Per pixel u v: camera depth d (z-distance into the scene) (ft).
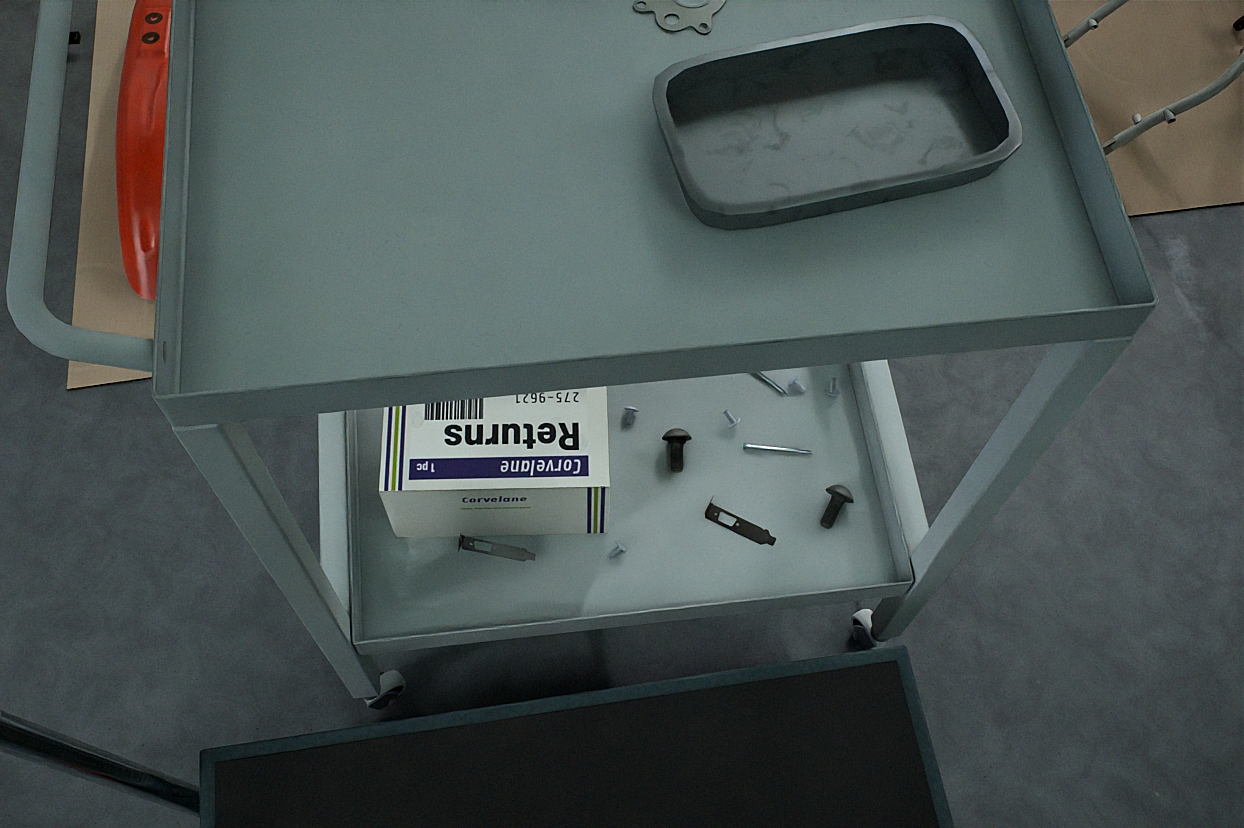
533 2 3.039
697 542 4.235
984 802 4.649
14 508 5.085
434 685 4.798
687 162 2.708
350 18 3.002
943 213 2.784
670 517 4.274
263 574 4.983
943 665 4.881
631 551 4.215
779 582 4.178
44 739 3.016
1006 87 2.953
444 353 2.592
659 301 2.662
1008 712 4.804
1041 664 4.893
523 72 2.939
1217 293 5.696
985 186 2.820
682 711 3.798
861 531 4.268
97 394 5.328
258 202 2.753
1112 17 6.433
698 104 2.891
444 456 3.919
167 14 5.757
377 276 2.673
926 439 5.325
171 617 4.895
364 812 3.642
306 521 5.090
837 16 3.042
